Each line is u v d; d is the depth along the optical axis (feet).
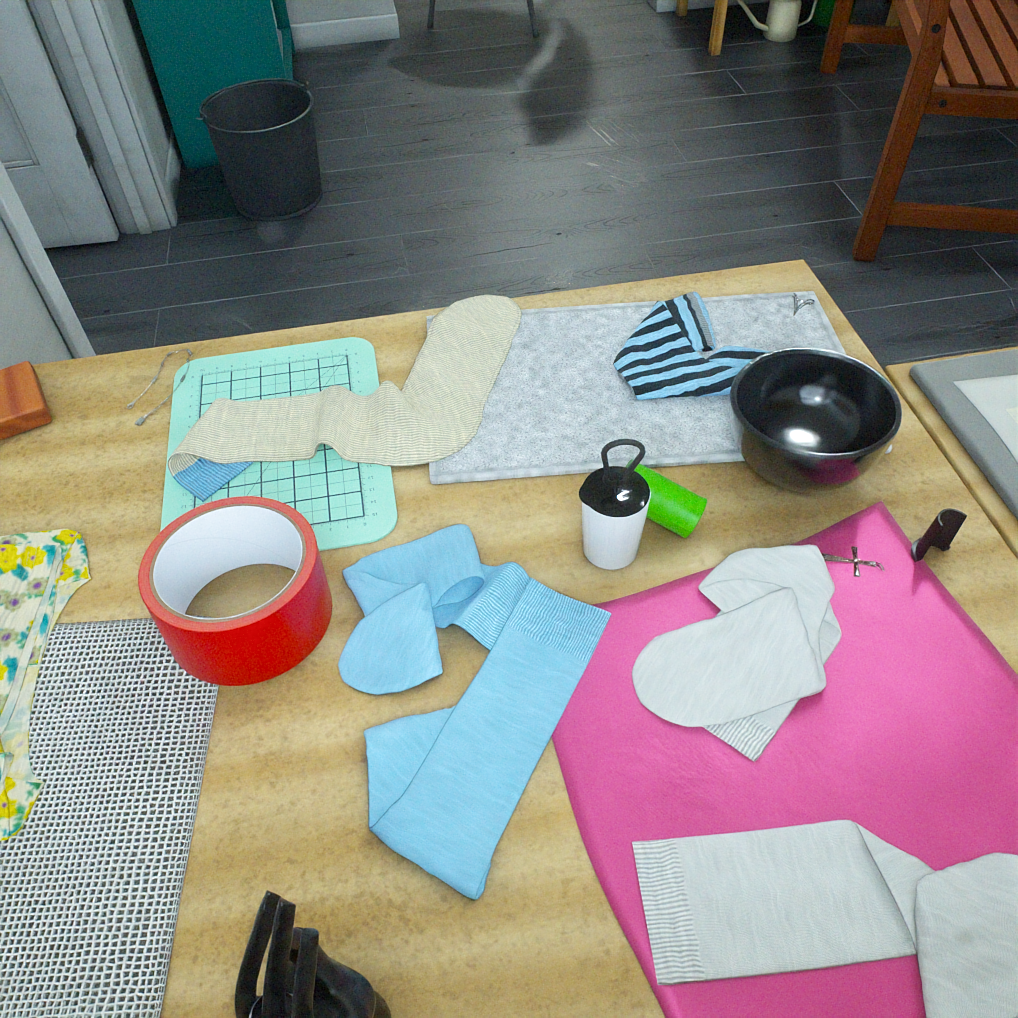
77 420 2.393
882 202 6.836
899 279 7.082
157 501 2.193
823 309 2.637
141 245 7.653
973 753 1.711
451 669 1.864
